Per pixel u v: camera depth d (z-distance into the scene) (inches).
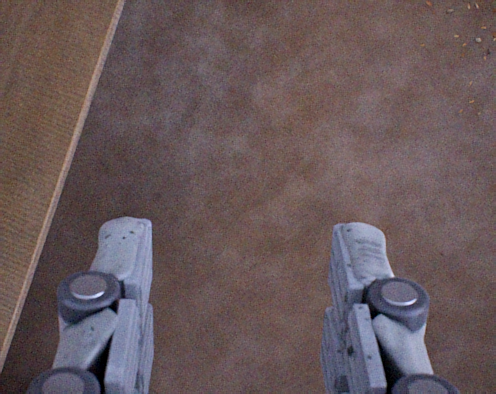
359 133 51.74
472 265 50.58
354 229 9.86
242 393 51.98
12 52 45.72
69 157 45.38
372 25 51.91
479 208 50.66
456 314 50.58
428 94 51.32
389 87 51.63
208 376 52.29
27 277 45.19
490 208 50.58
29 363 53.75
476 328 50.40
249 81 52.72
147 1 53.75
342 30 52.13
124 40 53.84
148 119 53.43
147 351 10.04
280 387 51.71
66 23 45.41
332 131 51.95
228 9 53.08
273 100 52.49
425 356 8.62
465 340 50.45
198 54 53.20
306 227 51.91
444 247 50.83
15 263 45.25
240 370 52.06
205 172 52.84
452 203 50.87
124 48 53.82
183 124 53.14
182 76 53.27
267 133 52.45
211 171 52.79
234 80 52.84
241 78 52.79
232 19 53.02
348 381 8.92
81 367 8.07
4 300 45.25
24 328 53.89
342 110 51.93
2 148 45.59
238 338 52.15
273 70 52.56
